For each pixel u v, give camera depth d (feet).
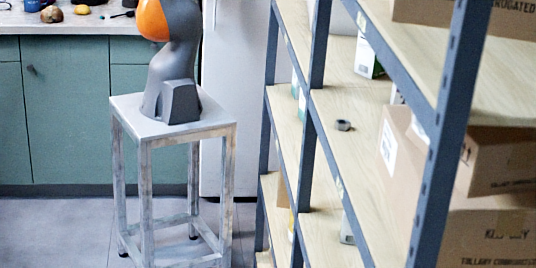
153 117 8.488
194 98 8.440
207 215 11.354
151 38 8.052
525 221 3.731
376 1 4.152
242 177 11.492
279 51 10.482
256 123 11.034
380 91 5.901
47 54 9.802
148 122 8.434
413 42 3.579
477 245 3.771
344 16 6.935
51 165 10.738
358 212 4.267
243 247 10.753
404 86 3.335
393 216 4.279
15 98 10.033
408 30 3.742
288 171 6.987
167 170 11.234
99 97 10.335
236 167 11.372
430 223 3.106
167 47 8.410
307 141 6.012
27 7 9.823
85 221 10.771
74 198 11.265
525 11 3.793
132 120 8.430
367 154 4.913
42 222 10.592
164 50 8.404
